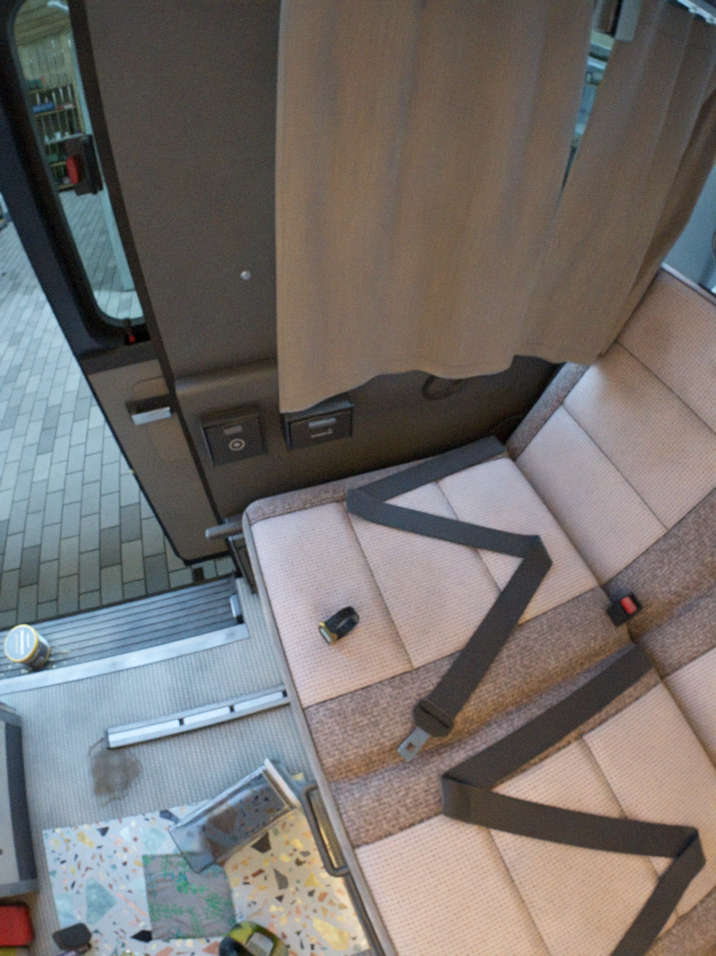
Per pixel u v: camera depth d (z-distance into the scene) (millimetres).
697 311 577
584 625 630
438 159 421
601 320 649
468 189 446
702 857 373
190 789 749
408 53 304
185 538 1110
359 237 446
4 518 1713
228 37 291
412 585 660
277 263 420
